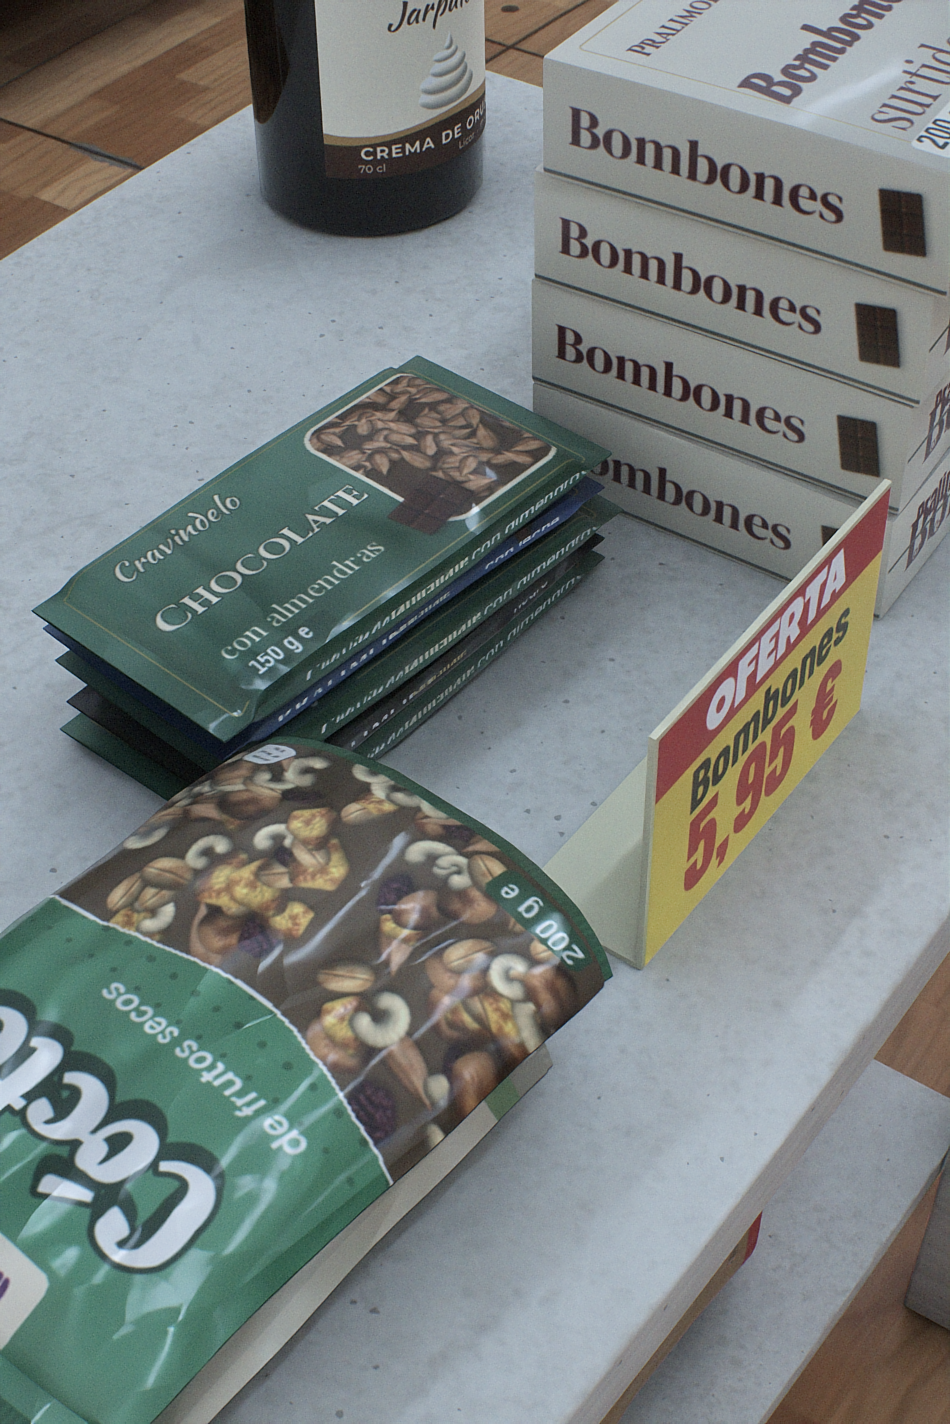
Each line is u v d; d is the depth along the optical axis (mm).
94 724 611
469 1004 466
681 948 556
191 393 740
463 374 745
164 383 745
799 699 567
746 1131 513
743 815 567
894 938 557
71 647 586
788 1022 537
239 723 547
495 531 598
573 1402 461
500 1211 498
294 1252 432
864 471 617
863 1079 1130
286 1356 470
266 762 524
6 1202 432
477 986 469
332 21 746
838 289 582
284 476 612
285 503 603
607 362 648
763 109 559
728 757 538
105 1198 431
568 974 481
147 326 772
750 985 547
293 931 477
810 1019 538
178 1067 449
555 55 584
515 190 838
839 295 583
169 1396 411
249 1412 459
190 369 751
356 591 575
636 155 588
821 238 571
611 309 634
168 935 476
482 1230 495
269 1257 428
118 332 770
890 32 596
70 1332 415
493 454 618
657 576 664
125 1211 429
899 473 610
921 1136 1101
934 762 603
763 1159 508
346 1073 450
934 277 558
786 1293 1035
